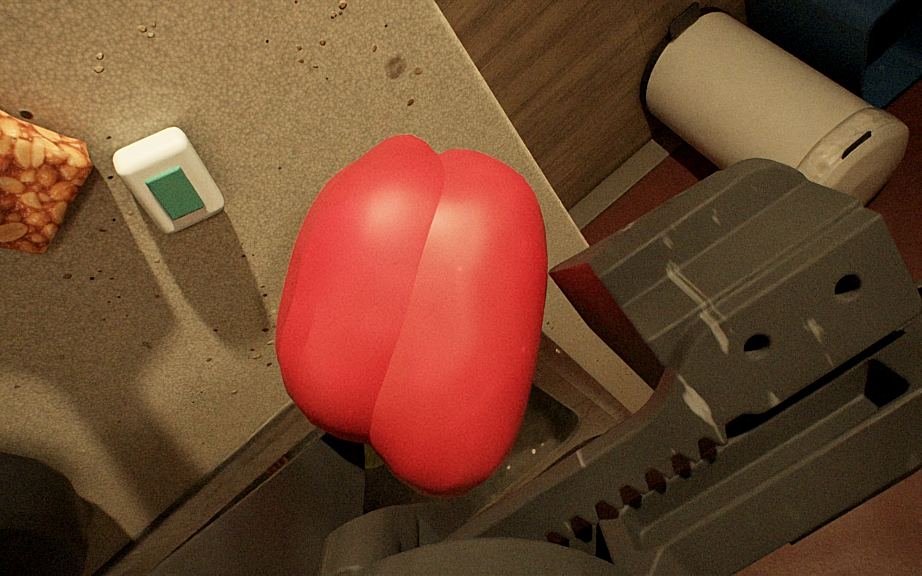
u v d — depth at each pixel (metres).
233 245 0.271
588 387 0.597
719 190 0.082
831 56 1.550
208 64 0.213
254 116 0.234
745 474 0.084
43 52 0.185
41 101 0.194
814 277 0.072
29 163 0.191
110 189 0.226
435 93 0.269
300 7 0.215
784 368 0.076
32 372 0.264
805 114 1.419
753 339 0.080
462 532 0.085
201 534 0.122
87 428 0.304
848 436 0.073
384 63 0.246
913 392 0.071
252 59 0.219
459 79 0.270
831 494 0.076
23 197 0.197
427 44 0.250
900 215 1.583
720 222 0.083
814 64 1.646
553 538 0.091
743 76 1.521
